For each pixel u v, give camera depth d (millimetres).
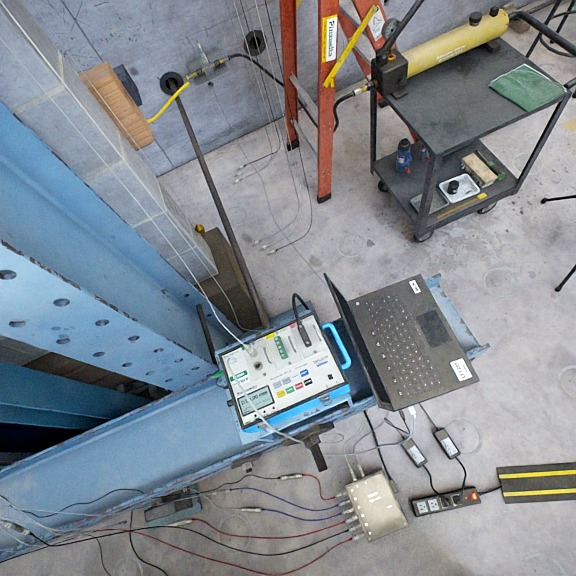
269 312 1804
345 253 1842
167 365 925
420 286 1054
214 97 2079
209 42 1824
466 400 1450
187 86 1970
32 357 1400
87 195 768
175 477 1067
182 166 2372
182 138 2224
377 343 1016
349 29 1719
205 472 1013
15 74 625
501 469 1325
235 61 1951
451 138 1189
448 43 1241
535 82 1191
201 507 1499
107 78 813
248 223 2058
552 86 1169
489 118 1188
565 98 1169
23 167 665
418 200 1638
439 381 939
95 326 658
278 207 2057
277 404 748
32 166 670
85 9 1527
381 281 1738
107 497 1087
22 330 589
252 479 1509
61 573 1519
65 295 557
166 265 1063
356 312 1068
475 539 1261
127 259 978
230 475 1534
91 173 843
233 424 1093
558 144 1822
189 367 990
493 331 1533
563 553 1189
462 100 1244
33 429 1485
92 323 647
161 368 927
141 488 1076
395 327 1022
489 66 1280
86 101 763
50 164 680
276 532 1410
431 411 1463
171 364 928
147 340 775
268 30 1878
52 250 672
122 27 1633
